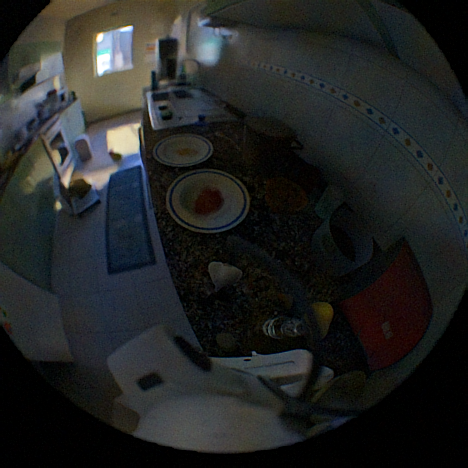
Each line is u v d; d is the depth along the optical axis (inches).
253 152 22.55
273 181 19.79
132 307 33.34
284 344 8.95
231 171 22.99
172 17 72.36
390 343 3.98
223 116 38.04
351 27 6.13
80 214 47.59
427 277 5.76
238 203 18.34
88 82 80.45
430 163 6.34
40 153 33.33
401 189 10.70
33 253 22.04
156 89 57.06
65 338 15.61
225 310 11.07
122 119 112.64
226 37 30.76
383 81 8.63
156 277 41.26
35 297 13.79
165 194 18.68
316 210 19.43
